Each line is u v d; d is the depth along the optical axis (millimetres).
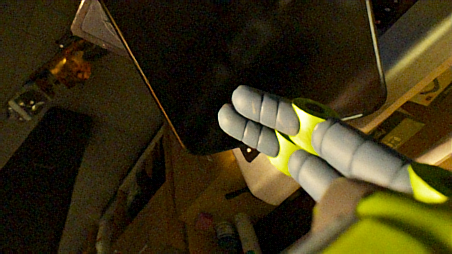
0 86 1980
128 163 2177
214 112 315
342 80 280
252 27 267
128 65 1788
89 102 1955
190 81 301
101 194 2377
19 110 1320
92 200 2426
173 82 304
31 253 1028
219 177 1033
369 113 291
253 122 93
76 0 1633
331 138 67
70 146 1653
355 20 253
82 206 2478
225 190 1059
